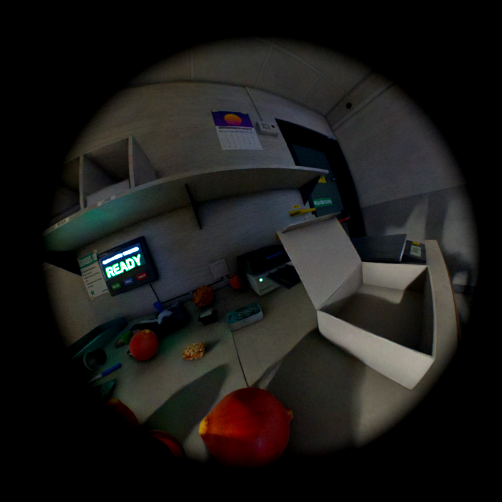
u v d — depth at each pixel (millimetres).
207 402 92
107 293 336
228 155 587
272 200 685
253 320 254
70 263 223
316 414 62
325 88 621
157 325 260
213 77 437
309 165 1152
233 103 565
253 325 245
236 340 210
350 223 1410
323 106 864
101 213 213
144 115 344
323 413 61
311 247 194
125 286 339
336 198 1351
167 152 447
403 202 769
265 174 455
